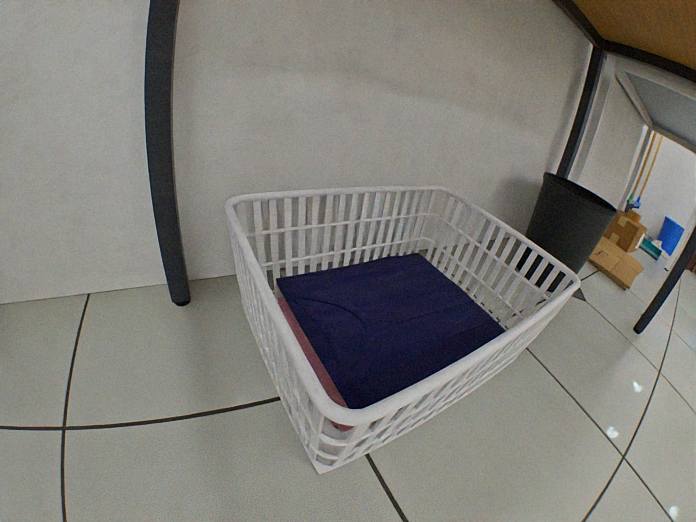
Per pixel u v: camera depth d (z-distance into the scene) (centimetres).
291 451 31.8
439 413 39.1
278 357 28.4
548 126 73.7
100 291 45.7
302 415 26.0
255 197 43.4
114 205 39.6
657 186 162.4
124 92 31.5
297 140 48.2
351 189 51.4
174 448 28.2
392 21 41.5
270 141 46.3
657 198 164.3
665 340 58.3
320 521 24.8
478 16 45.6
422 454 33.4
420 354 40.3
